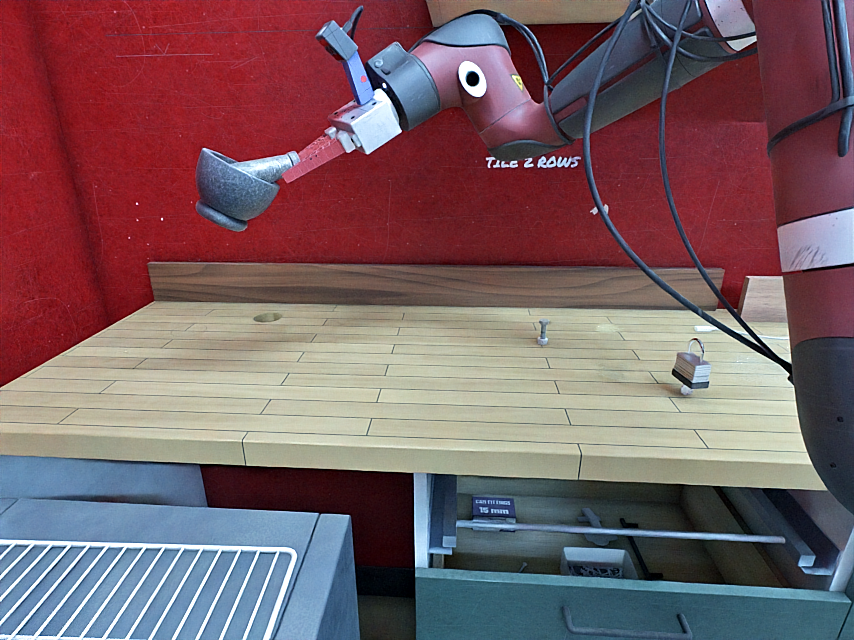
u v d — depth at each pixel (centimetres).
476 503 107.8
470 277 107.9
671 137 96.9
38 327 100.8
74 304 110.2
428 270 108.1
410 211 106.0
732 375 79.0
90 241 114.1
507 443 62.5
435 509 82.6
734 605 70.3
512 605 73.6
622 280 105.5
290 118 101.1
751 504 82.1
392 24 93.7
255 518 62.1
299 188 106.1
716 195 100.1
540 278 106.8
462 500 114.5
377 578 144.0
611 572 93.2
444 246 108.1
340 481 133.2
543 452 60.9
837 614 69.4
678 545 101.6
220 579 53.7
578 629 69.5
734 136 96.0
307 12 94.1
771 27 31.5
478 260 108.7
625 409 69.8
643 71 54.1
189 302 115.2
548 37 92.5
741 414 68.3
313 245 110.4
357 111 64.7
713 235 102.9
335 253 110.6
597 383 76.9
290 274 110.9
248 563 55.6
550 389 75.3
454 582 72.9
